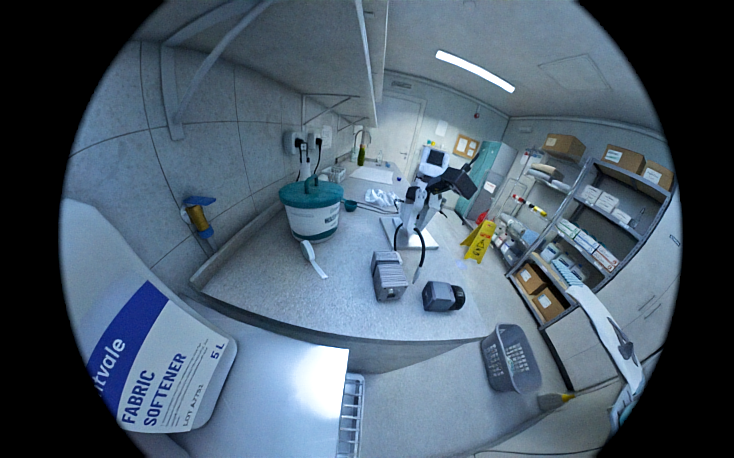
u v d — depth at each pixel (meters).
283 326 0.213
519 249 1.798
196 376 0.070
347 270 0.306
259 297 0.216
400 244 0.384
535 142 1.517
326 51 0.168
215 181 0.228
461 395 0.657
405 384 0.727
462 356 0.883
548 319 1.004
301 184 0.345
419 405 0.623
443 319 0.242
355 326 0.215
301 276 0.272
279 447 0.073
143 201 0.095
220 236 0.268
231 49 0.109
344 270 0.304
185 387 0.054
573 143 0.786
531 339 0.957
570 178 1.047
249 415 0.089
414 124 2.372
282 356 0.157
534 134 1.507
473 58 0.964
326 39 0.134
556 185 1.076
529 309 1.266
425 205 0.275
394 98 2.112
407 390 0.697
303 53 0.170
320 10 0.076
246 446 0.061
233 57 0.133
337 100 0.536
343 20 0.095
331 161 1.066
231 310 0.214
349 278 0.290
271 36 0.108
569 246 1.075
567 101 0.699
